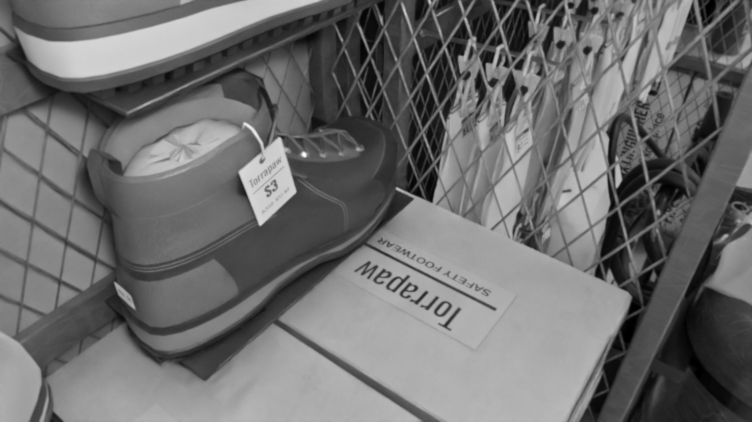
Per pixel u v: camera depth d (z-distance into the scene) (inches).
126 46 11.91
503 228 31.95
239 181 15.60
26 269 18.99
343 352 19.79
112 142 15.53
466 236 24.49
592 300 21.81
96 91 12.32
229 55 14.03
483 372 19.22
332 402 18.28
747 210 44.87
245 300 18.07
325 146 20.73
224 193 15.34
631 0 46.15
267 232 17.67
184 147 15.84
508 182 29.64
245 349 19.81
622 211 37.35
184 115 17.12
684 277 20.85
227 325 18.05
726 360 33.77
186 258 15.81
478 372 19.22
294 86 28.14
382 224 22.90
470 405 18.26
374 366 19.36
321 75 26.82
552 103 33.74
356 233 21.09
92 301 19.28
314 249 19.94
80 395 18.31
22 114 18.16
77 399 18.20
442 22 30.97
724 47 60.52
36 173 18.12
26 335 17.84
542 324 20.86
